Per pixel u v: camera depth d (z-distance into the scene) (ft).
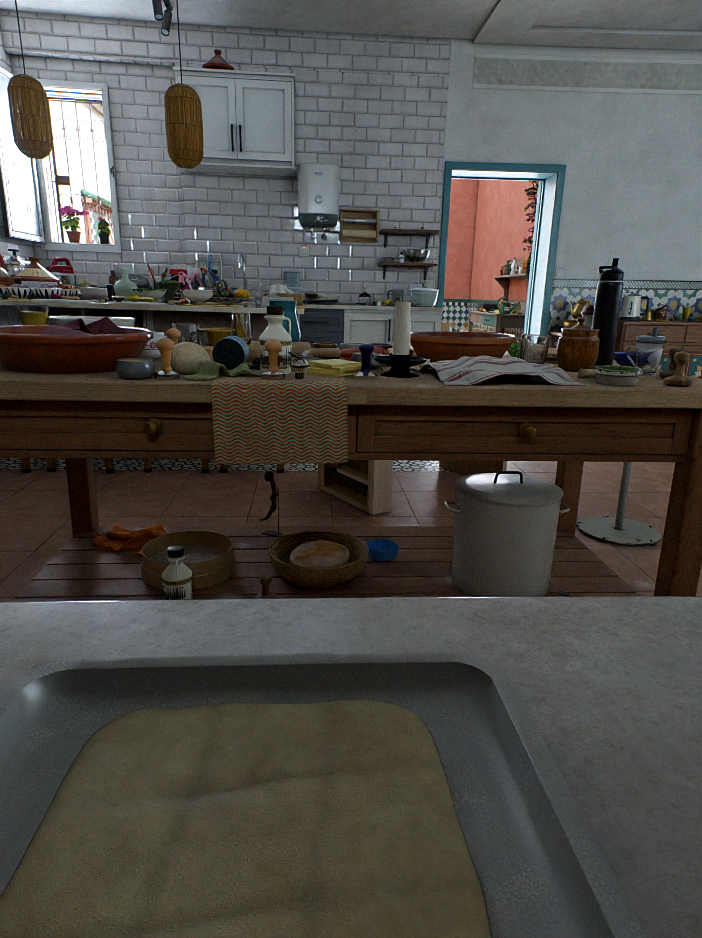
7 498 10.529
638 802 0.680
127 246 17.842
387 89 16.926
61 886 0.550
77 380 4.527
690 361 18.071
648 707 0.836
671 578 5.342
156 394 4.569
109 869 0.566
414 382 4.894
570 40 16.518
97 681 0.808
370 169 17.418
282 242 17.775
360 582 6.249
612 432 5.054
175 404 4.746
